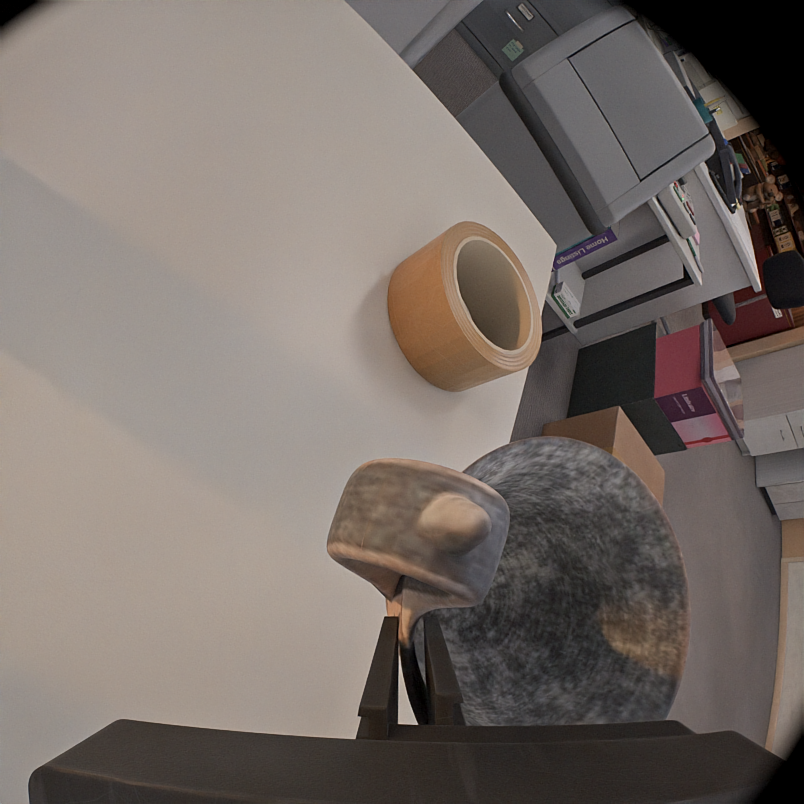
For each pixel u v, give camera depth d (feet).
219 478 0.735
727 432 5.104
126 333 0.689
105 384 0.661
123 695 0.606
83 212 0.677
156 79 0.781
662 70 2.359
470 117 2.820
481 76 6.660
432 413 1.036
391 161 1.110
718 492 9.591
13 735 0.524
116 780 0.176
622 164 2.613
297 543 0.794
